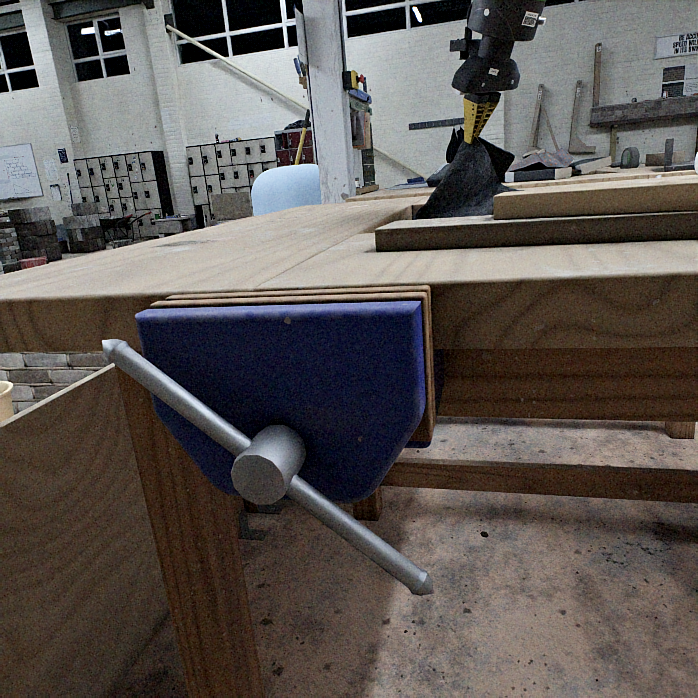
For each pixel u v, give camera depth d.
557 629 1.120
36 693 0.885
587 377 0.477
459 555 1.359
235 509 1.470
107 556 1.050
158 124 11.168
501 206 0.459
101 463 1.036
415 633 1.142
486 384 0.501
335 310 0.311
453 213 0.961
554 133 9.503
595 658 1.048
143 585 1.157
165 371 0.348
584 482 1.360
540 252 0.410
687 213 0.401
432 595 1.239
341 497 0.345
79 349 0.425
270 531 1.520
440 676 1.041
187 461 0.585
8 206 12.634
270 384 0.333
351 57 9.911
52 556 0.919
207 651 0.668
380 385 0.315
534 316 0.334
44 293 0.431
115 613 1.071
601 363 0.471
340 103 2.631
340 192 2.761
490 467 1.409
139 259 0.599
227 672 0.671
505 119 9.619
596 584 1.228
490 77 0.841
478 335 0.346
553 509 1.502
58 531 0.932
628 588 1.208
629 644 1.071
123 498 1.096
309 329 0.315
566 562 1.302
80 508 0.982
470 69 0.832
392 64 9.784
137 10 10.569
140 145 11.401
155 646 1.170
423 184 2.329
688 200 0.401
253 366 0.332
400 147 10.182
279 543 1.466
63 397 0.946
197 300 0.360
